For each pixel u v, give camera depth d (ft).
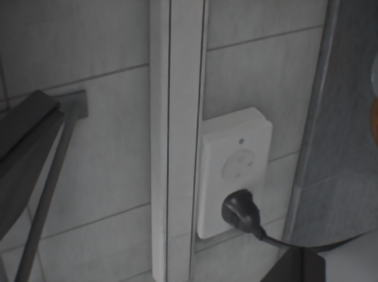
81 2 1.213
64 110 1.338
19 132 0.292
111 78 1.372
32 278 1.631
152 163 1.578
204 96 1.565
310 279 0.319
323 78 1.728
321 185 2.071
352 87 1.825
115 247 1.740
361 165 1.959
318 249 1.565
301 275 0.325
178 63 1.346
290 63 1.665
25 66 1.232
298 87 1.746
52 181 1.114
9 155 0.280
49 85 1.292
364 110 1.869
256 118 1.630
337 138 1.949
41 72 1.262
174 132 1.470
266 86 1.669
